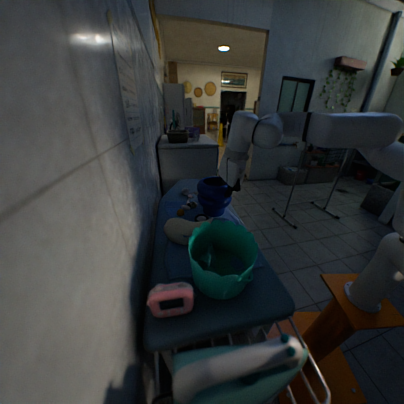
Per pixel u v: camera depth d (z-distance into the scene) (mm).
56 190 147
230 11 1949
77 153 185
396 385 712
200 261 459
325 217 2155
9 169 101
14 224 102
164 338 313
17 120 109
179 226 473
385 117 313
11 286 95
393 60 2688
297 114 436
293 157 3257
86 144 207
